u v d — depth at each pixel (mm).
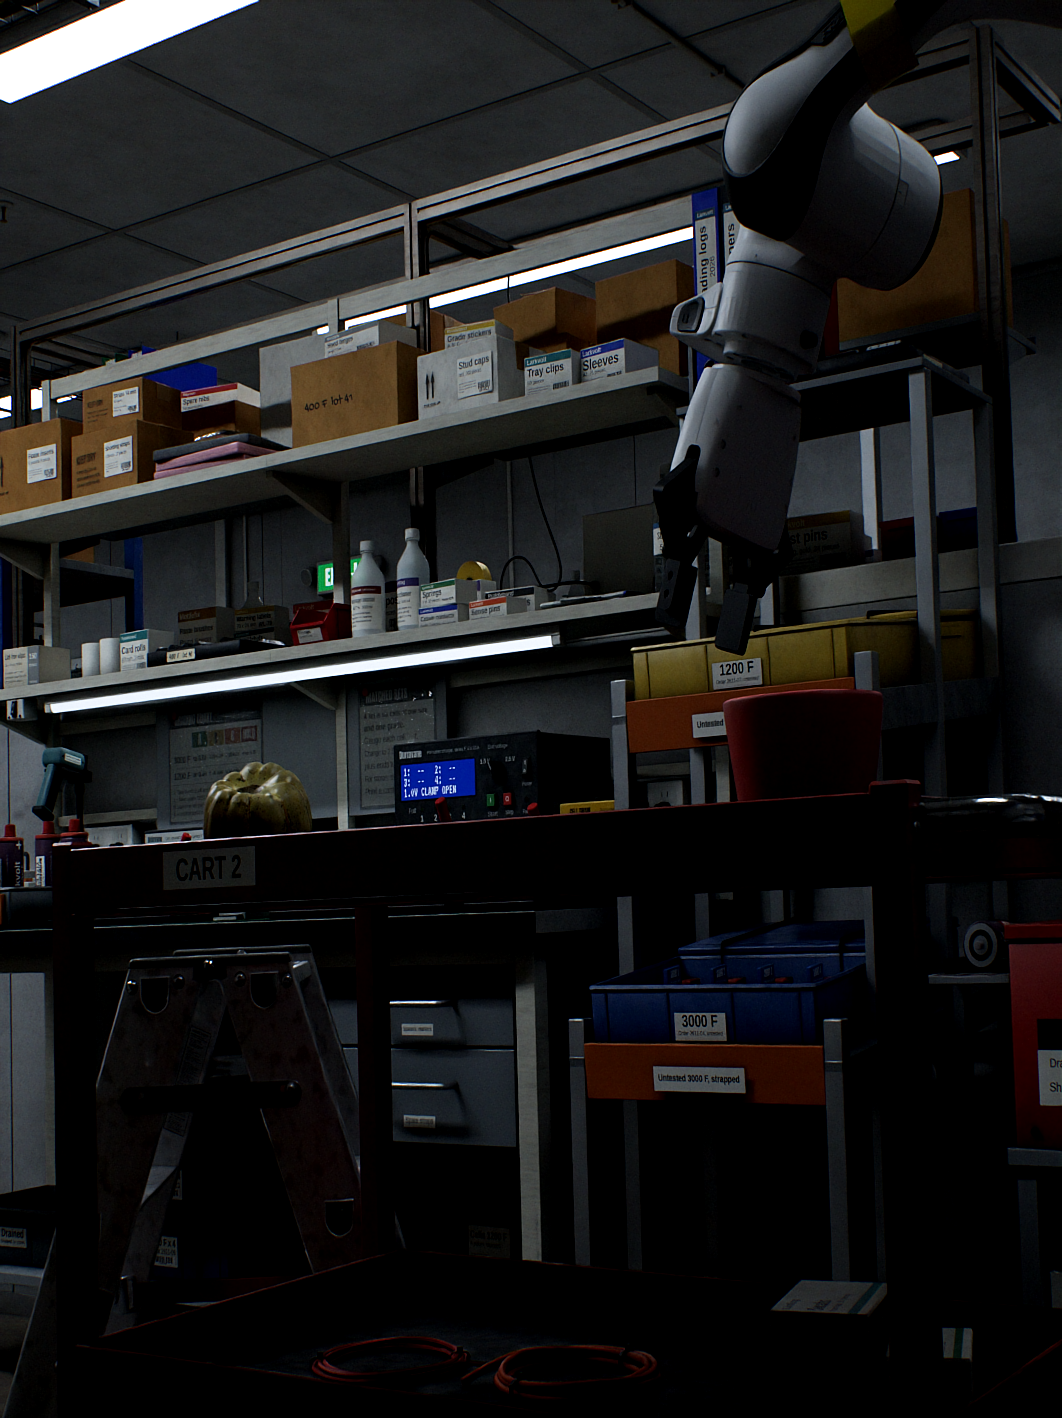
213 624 4735
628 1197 3108
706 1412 1431
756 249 1471
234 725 4446
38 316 8597
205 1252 3904
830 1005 2791
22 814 4938
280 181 7121
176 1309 4557
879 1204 2855
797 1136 3599
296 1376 1395
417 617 3983
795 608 3673
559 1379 1548
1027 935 2759
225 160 6900
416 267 4328
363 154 6898
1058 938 2735
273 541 11035
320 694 4215
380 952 1895
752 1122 3687
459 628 3775
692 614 3390
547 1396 1471
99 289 8262
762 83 1362
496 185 4212
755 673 3014
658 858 1232
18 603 5083
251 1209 3908
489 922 3122
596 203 7485
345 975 3419
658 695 3119
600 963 3390
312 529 10865
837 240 1385
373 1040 1884
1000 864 1348
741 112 1368
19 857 4199
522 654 4041
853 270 1417
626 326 4115
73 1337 1535
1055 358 8387
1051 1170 3346
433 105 6500
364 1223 1882
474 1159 4067
